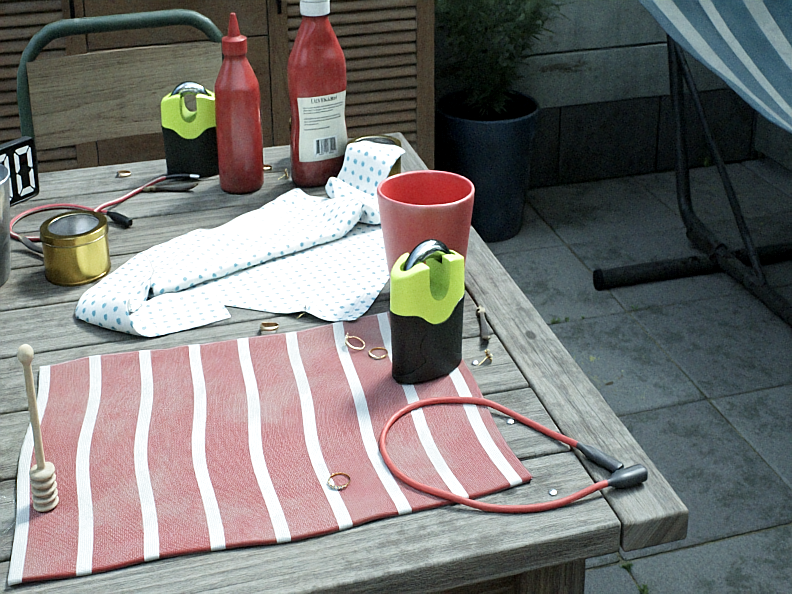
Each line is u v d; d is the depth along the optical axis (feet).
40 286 3.978
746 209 11.867
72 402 3.272
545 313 9.847
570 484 2.896
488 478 2.905
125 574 2.614
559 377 3.370
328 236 4.231
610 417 3.172
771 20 9.507
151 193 4.760
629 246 11.074
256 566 2.632
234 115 4.616
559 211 11.895
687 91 12.681
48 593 2.560
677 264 10.362
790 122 8.191
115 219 4.453
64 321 3.739
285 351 3.522
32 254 4.223
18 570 2.611
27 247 4.226
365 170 4.629
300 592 2.555
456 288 3.320
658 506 2.809
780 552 6.976
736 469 7.748
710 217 11.690
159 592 2.557
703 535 7.124
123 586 2.577
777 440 8.061
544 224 11.592
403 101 10.239
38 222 4.498
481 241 4.265
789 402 8.506
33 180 4.728
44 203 4.678
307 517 2.775
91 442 3.083
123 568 2.633
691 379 8.852
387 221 3.682
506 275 3.999
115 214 4.462
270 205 4.492
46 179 4.928
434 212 3.588
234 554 2.671
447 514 2.794
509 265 10.732
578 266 10.688
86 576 2.610
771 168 12.927
